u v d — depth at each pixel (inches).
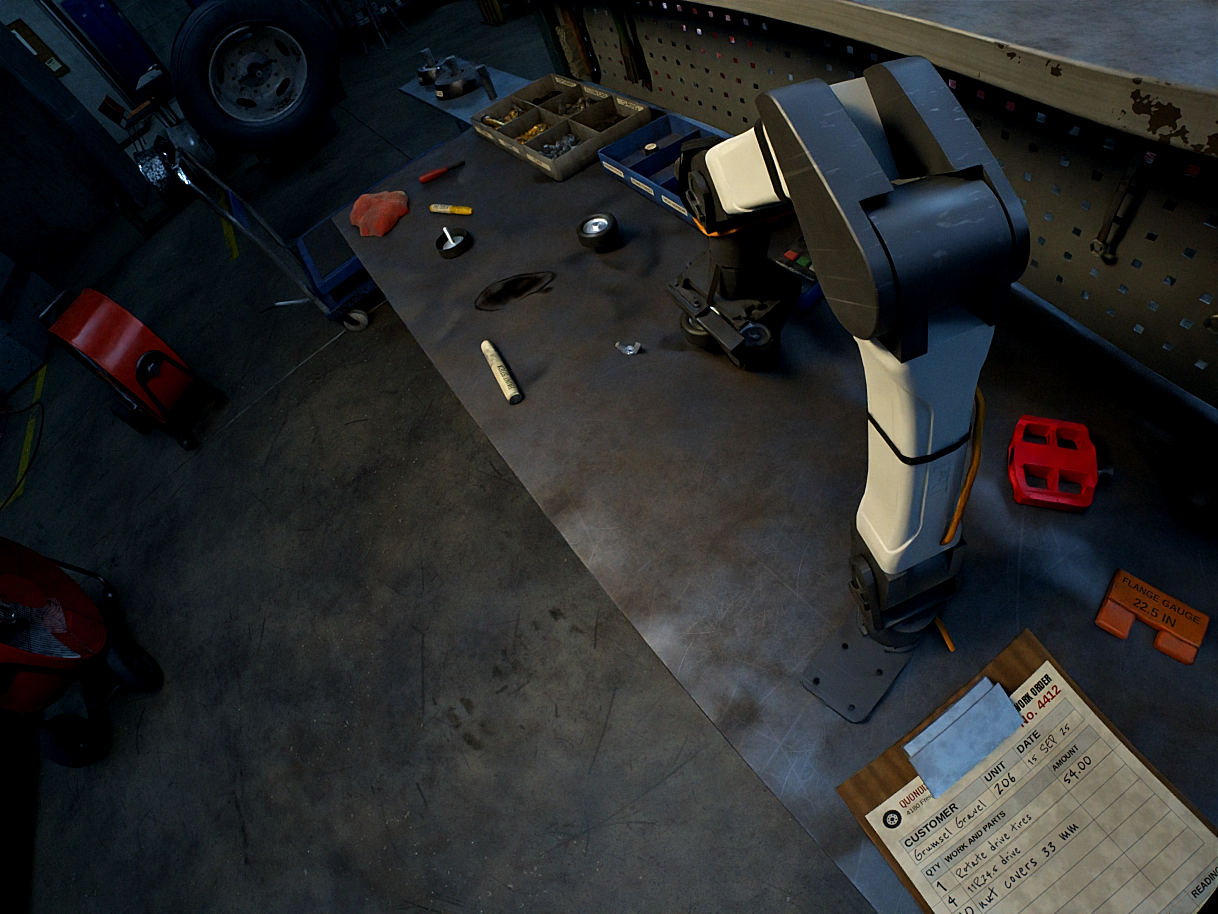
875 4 12.61
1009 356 24.25
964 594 19.59
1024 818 14.70
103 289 151.49
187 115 109.98
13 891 52.66
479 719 55.09
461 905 44.72
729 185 16.51
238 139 120.14
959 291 9.42
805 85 9.51
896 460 12.90
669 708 51.47
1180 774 14.12
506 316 34.11
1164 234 17.91
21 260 188.28
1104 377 22.16
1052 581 18.64
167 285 132.78
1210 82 8.07
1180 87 8.31
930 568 15.64
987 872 14.22
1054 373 23.08
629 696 53.02
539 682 55.87
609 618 57.80
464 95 59.87
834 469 23.89
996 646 18.17
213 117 113.35
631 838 45.53
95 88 249.90
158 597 74.78
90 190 190.48
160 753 60.31
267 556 73.33
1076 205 20.55
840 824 16.59
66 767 62.31
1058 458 20.09
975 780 15.83
